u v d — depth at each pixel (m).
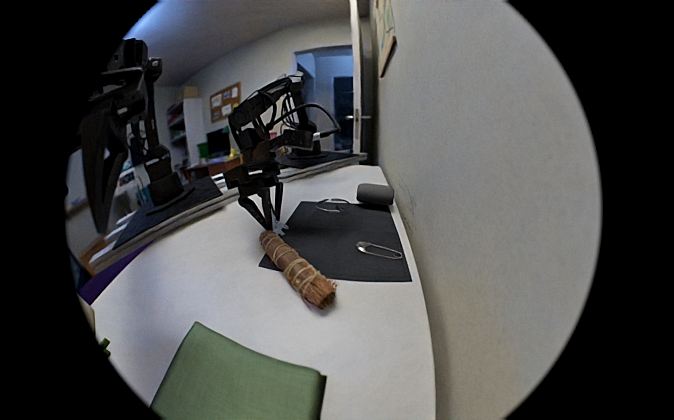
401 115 0.364
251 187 0.209
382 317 0.138
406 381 0.071
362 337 0.120
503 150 0.063
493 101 0.059
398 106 0.387
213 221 0.308
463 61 0.074
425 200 0.228
